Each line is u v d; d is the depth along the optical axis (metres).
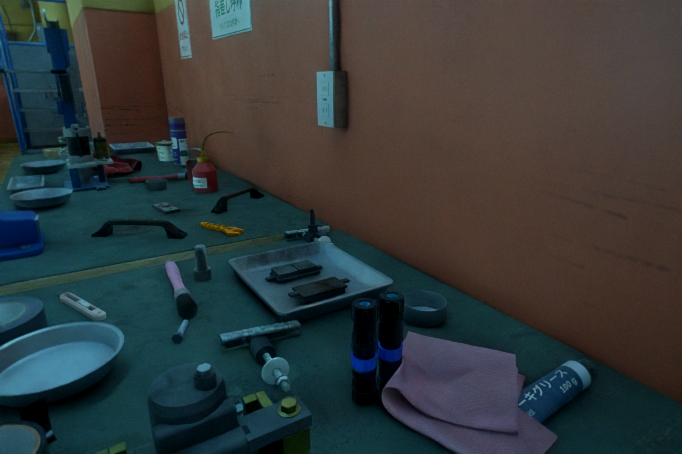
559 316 0.651
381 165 0.956
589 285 0.605
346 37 0.990
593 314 0.607
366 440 0.467
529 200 0.661
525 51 0.628
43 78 7.922
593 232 0.588
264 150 1.503
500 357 0.558
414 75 0.825
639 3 0.504
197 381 0.343
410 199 0.893
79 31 2.780
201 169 1.478
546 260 0.653
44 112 8.050
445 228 0.821
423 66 0.802
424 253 0.883
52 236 1.090
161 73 2.636
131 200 1.414
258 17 1.366
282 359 0.549
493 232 0.728
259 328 0.636
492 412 0.486
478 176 0.735
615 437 0.472
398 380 0.501
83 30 2.531
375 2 0.886
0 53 4.585
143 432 0.481
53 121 8.149
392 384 0.496
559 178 0.615
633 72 0.519
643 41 0.506
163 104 2.683
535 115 0.631
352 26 0.964
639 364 0.568
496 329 0.672
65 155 2.006
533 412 0.487
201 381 0.342
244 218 1.222
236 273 0.849
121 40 2.495
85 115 3.772
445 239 0.826
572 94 0.582
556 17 0.584
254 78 1.473
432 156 0.819
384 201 0.969
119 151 2.283
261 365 0.583
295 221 1.194
